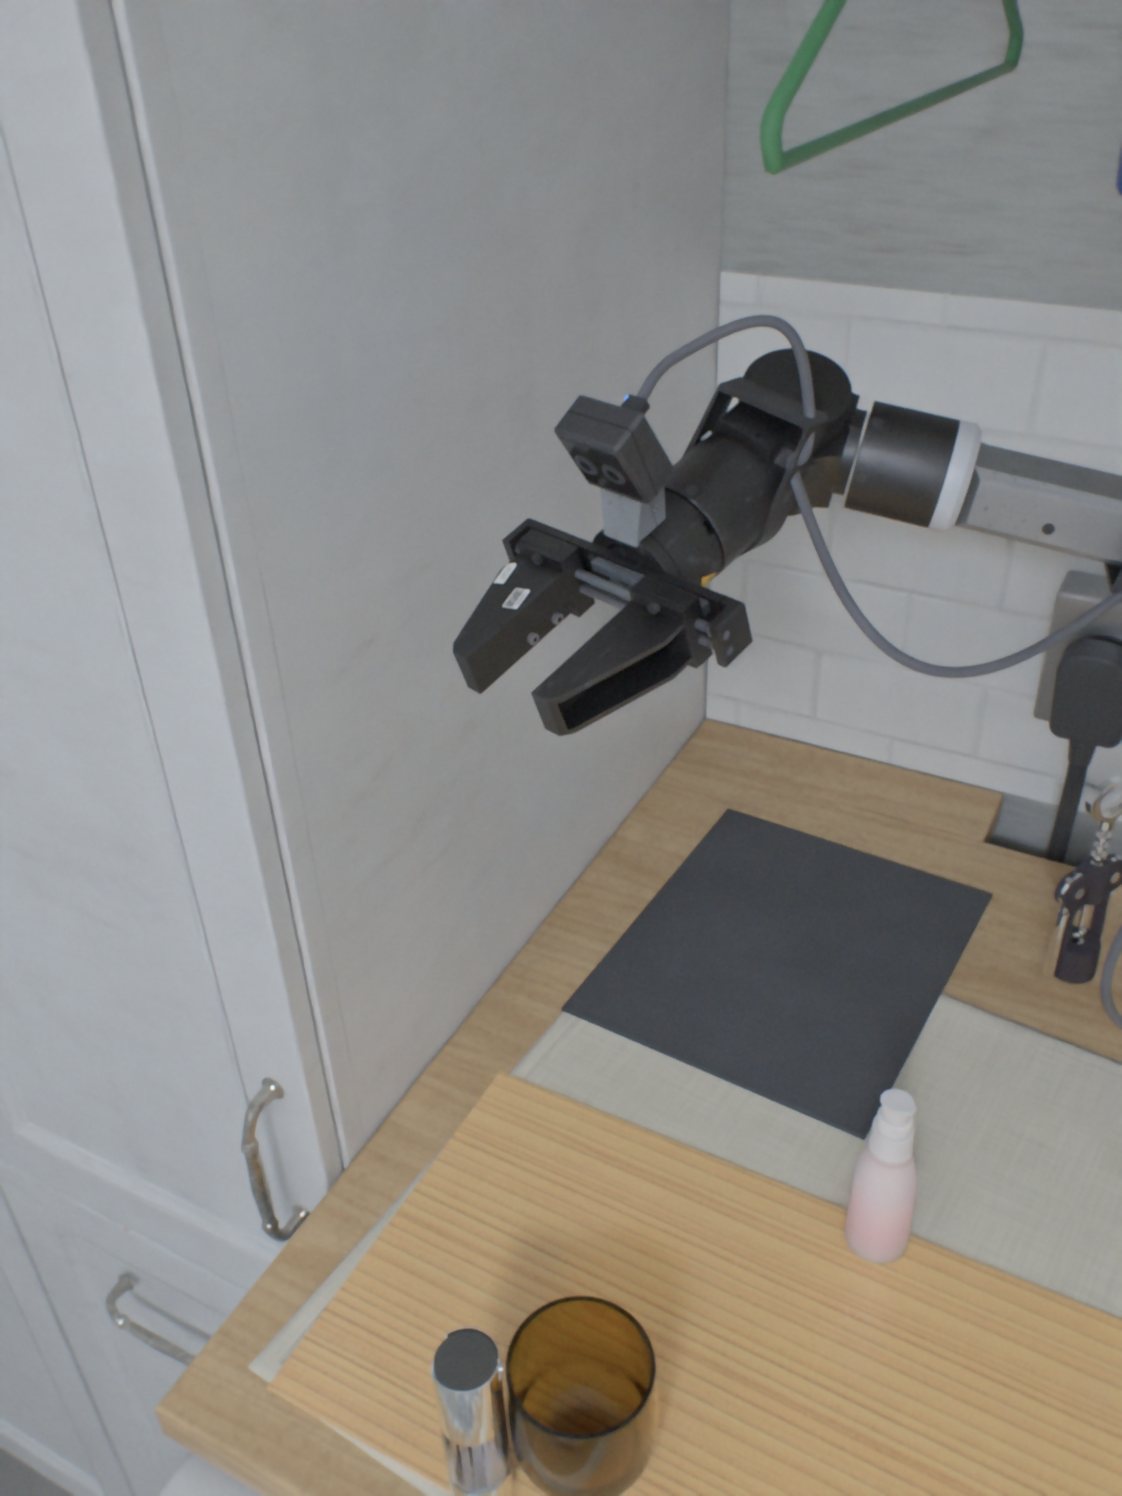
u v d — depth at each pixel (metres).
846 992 0.987
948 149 0.948
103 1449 1.448
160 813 0.751
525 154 0.773
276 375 0.628
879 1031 0.954
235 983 0.792
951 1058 0.935
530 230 0.799
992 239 0.965
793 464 0.657
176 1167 0.990
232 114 0.562
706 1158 0.869
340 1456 0.719
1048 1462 0.699
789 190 1.017
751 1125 0.893
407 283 0.702
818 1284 0.790
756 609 1.219
